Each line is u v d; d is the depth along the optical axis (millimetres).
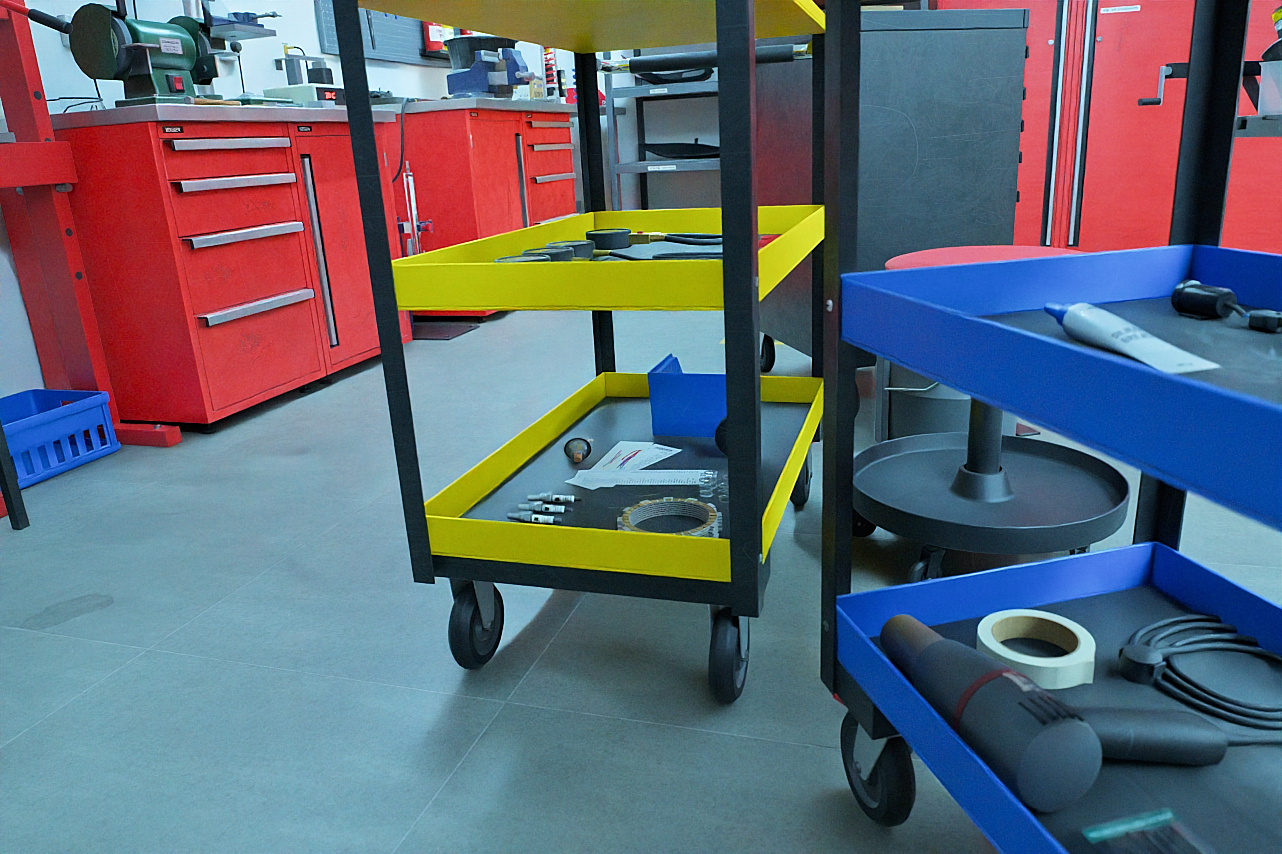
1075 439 507
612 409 1754
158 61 2292
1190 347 686
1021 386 549
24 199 2354
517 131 3979
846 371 833
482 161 3681
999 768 659
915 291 820
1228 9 812
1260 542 1503
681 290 963
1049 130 4226
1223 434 407
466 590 1227
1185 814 655
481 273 1025
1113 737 687
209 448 2324
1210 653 851
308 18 3571
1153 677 807
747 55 868
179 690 1246
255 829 976
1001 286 839
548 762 1062
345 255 2938
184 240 2282
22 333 2484
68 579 1609
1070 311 724
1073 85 4126
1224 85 827
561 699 1183
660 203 5348
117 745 1131
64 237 2249
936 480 1561
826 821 946
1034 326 785
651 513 1237
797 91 2151
